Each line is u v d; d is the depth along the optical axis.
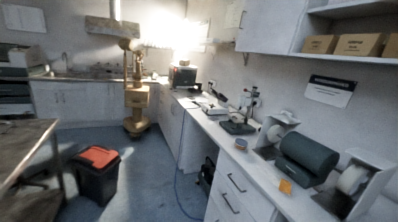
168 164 2.097
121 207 1.485
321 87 1.031
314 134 1.076
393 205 0.735
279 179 0.819
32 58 2.297
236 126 1.284
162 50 3.256
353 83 0.888
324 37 0.811
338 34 0.938
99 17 2.462
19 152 0.825
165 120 2.506
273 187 0.764
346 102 0.917
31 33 2.484
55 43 2.628
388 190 0.779
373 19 0.807
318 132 1.054
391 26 0.753
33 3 2.375
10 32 2.399
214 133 1.215
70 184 1.661
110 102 2.687
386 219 0.662
